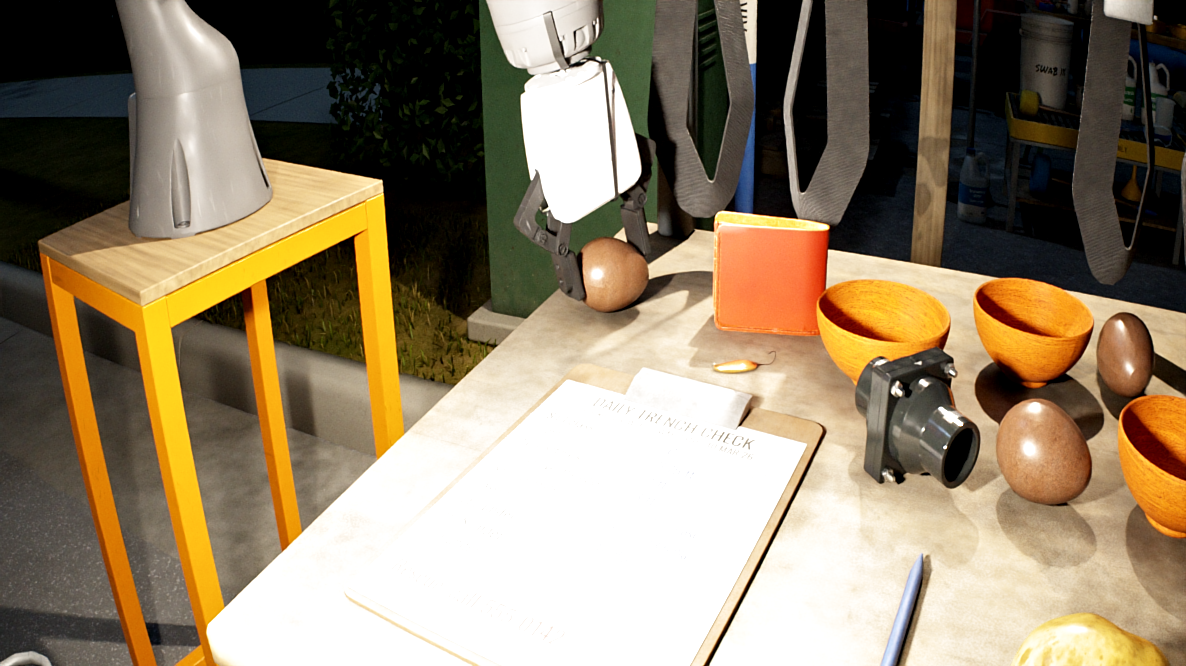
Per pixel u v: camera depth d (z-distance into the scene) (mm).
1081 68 4217
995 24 6271
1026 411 568
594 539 567
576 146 797
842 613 504
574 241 2492
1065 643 357
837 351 704
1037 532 551
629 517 587
